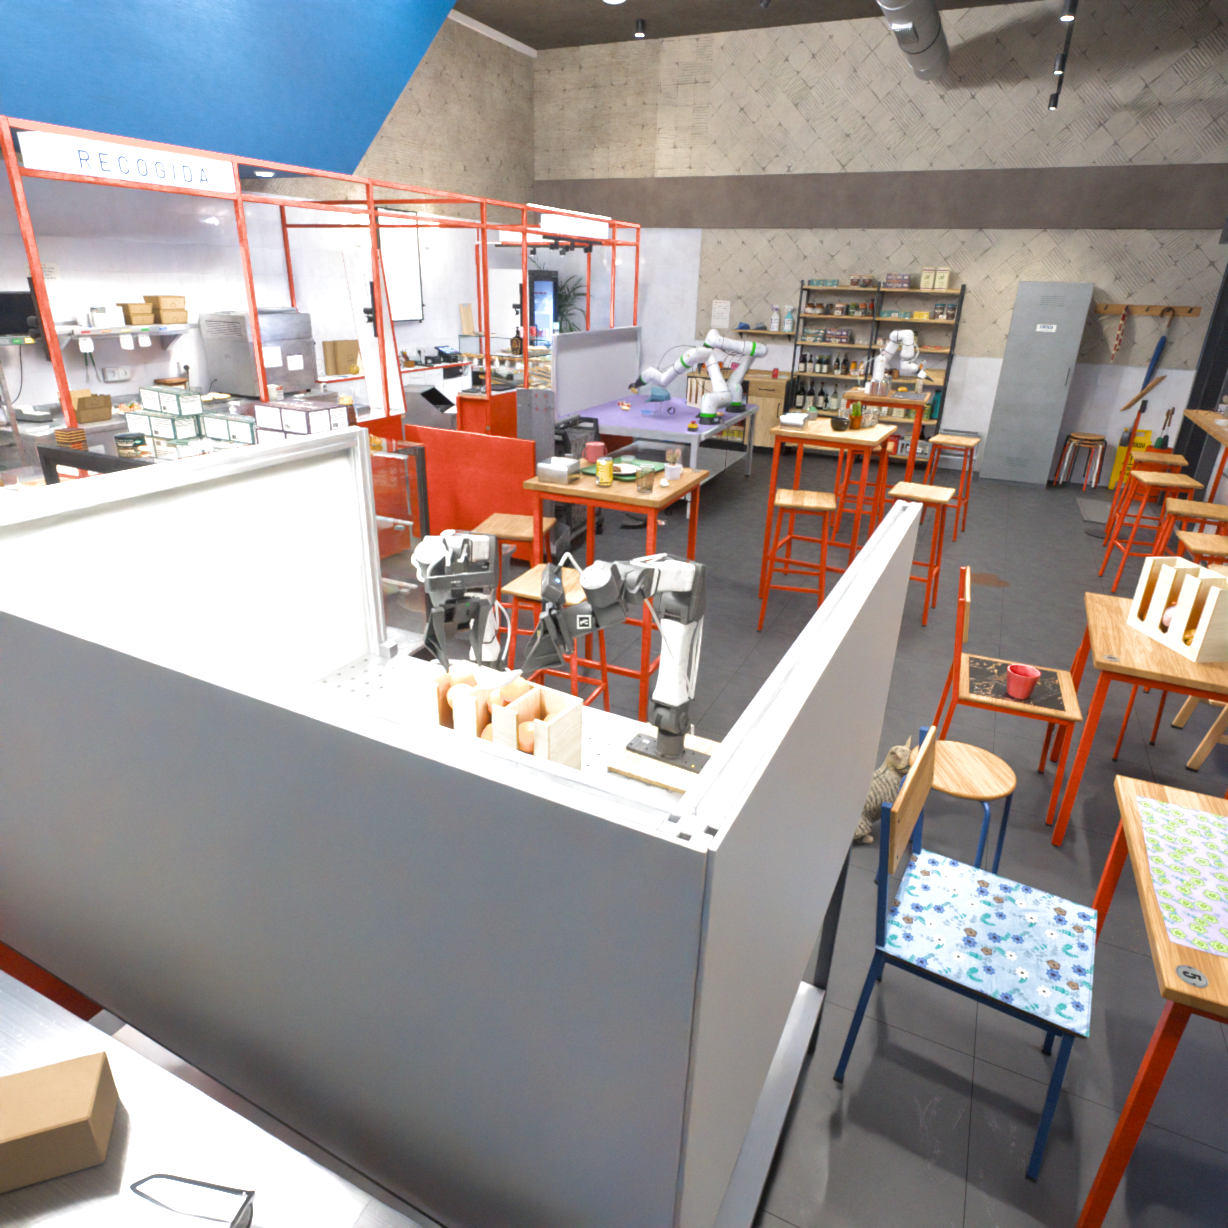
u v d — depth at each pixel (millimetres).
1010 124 7456
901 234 8140
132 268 5492
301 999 913
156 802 915
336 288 7159
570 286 9855
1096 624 2810
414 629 4397
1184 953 1418
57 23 3706
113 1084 920
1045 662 4226
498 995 739
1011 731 3556
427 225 5935
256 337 4188
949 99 7592
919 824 2040
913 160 7882
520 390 5138
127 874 1012
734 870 643
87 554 1533
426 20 5799
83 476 3516
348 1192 845
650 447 8120
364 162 7168
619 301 9663
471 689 1602
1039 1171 1784
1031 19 7139
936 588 4835
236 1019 1007
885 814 1667
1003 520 6799
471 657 1928
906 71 7664
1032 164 7485
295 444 1874
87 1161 856
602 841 612
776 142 8351
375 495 5240
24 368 5005
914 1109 1910
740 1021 817
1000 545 6133
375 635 2265
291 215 6580
